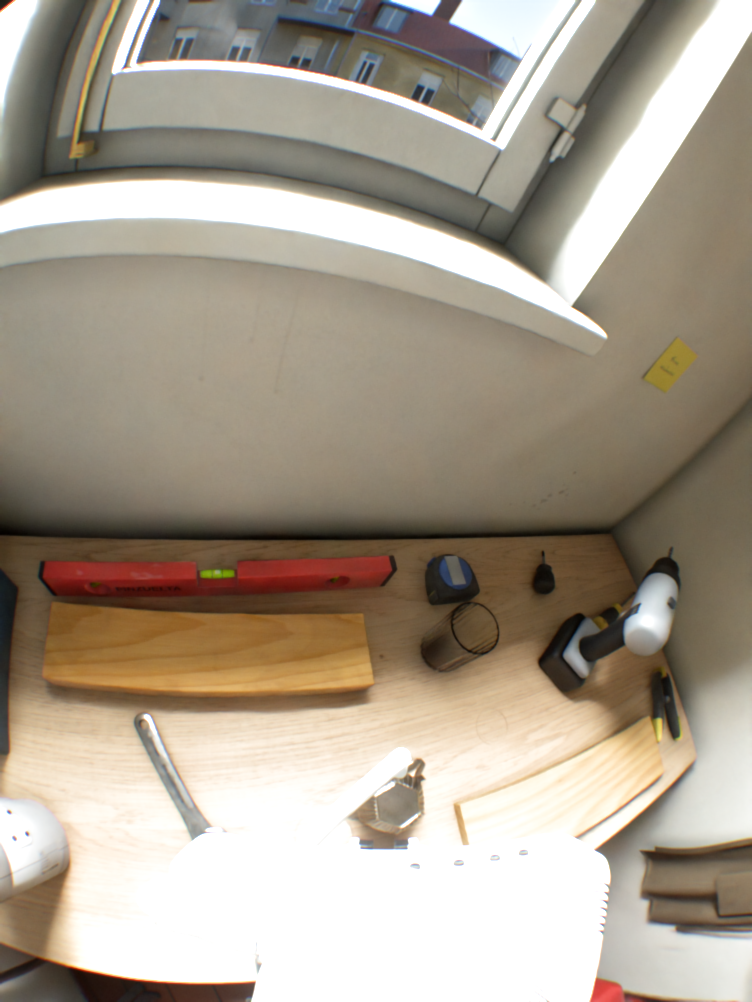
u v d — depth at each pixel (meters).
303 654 0.409
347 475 0.470
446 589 0.535
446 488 0.545
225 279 0.237
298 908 0.081
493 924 0.075
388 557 0.510
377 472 0.479
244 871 0.116
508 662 0.543
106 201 0.152
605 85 0.205
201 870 0.102
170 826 0.269
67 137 0.147
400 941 0.056
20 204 0.126
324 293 0.272
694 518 0.662
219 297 0.248
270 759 0.359
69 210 0.133
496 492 0.586
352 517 0.550
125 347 0.251
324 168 0.287
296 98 0.196
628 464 0.615
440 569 0.548
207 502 0.444
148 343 0.257
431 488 0.536
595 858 0.080
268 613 0.458
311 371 0.332
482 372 0.379
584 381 0.419
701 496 0.647
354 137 0.242
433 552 0.610
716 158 0.171
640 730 0.527
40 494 0.339
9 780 0.200
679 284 0.308
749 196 0.198
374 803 0.297
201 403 0.325
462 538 0.650
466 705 0.481
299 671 0.396
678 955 0.336
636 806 0.454
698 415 0.534
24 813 0.163
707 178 0.194
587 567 0.734
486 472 0.535
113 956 0.127
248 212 0.187
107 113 0.138
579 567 0.724
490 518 0.654
